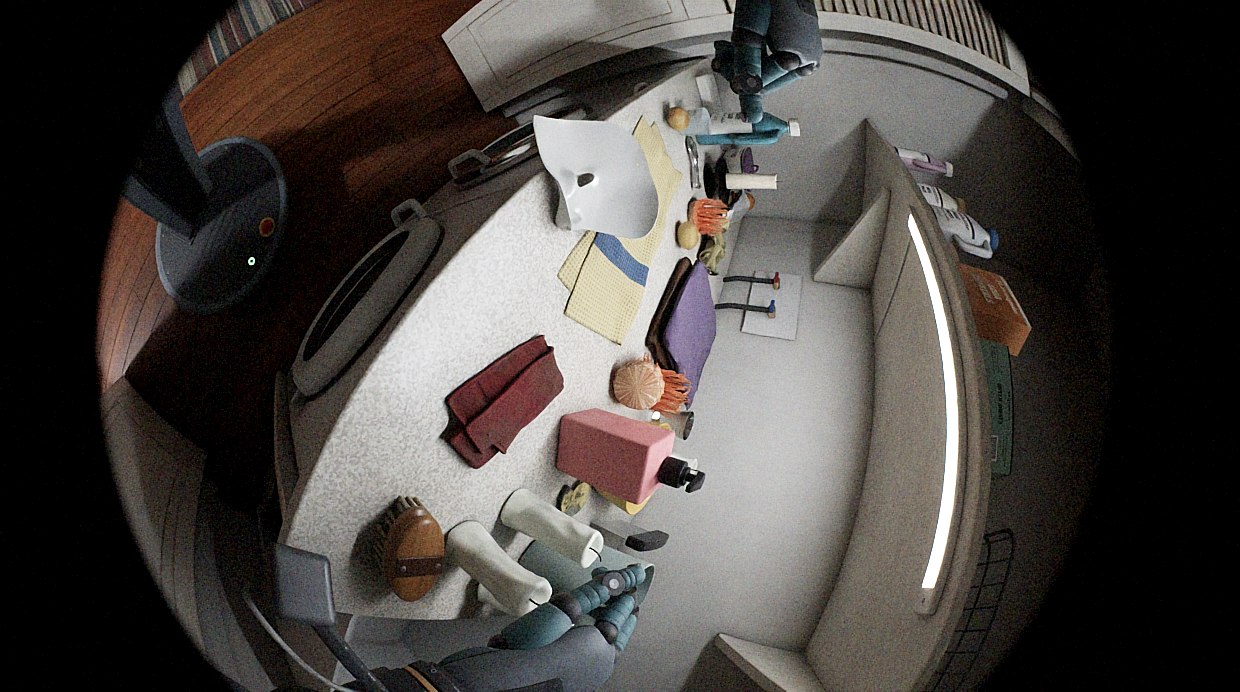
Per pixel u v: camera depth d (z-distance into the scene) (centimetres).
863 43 34.9
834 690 14.9
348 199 71.6
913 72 32.6
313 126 51.2
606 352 45.7
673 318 54.0
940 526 15.7
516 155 61.2
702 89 61.7
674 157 55.0
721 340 87.2
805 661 28.9
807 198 94.7
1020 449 25.5
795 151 82.3
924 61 25.1
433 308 23.1
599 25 60.2
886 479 38.2
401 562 17.5
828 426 61.3
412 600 18.2
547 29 64.9
